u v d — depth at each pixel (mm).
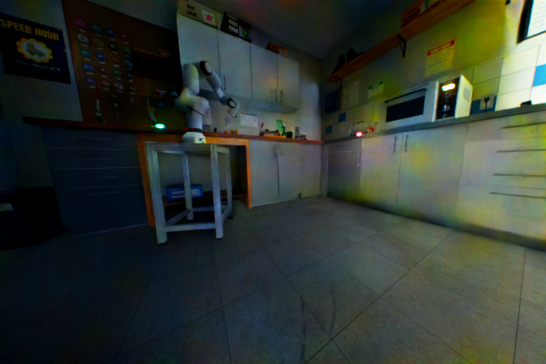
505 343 462
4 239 1003
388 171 1563
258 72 1993
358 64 2174
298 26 2173
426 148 1290
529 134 886
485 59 1303
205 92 1783
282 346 463
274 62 2091
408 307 580
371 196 1740
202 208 1467
